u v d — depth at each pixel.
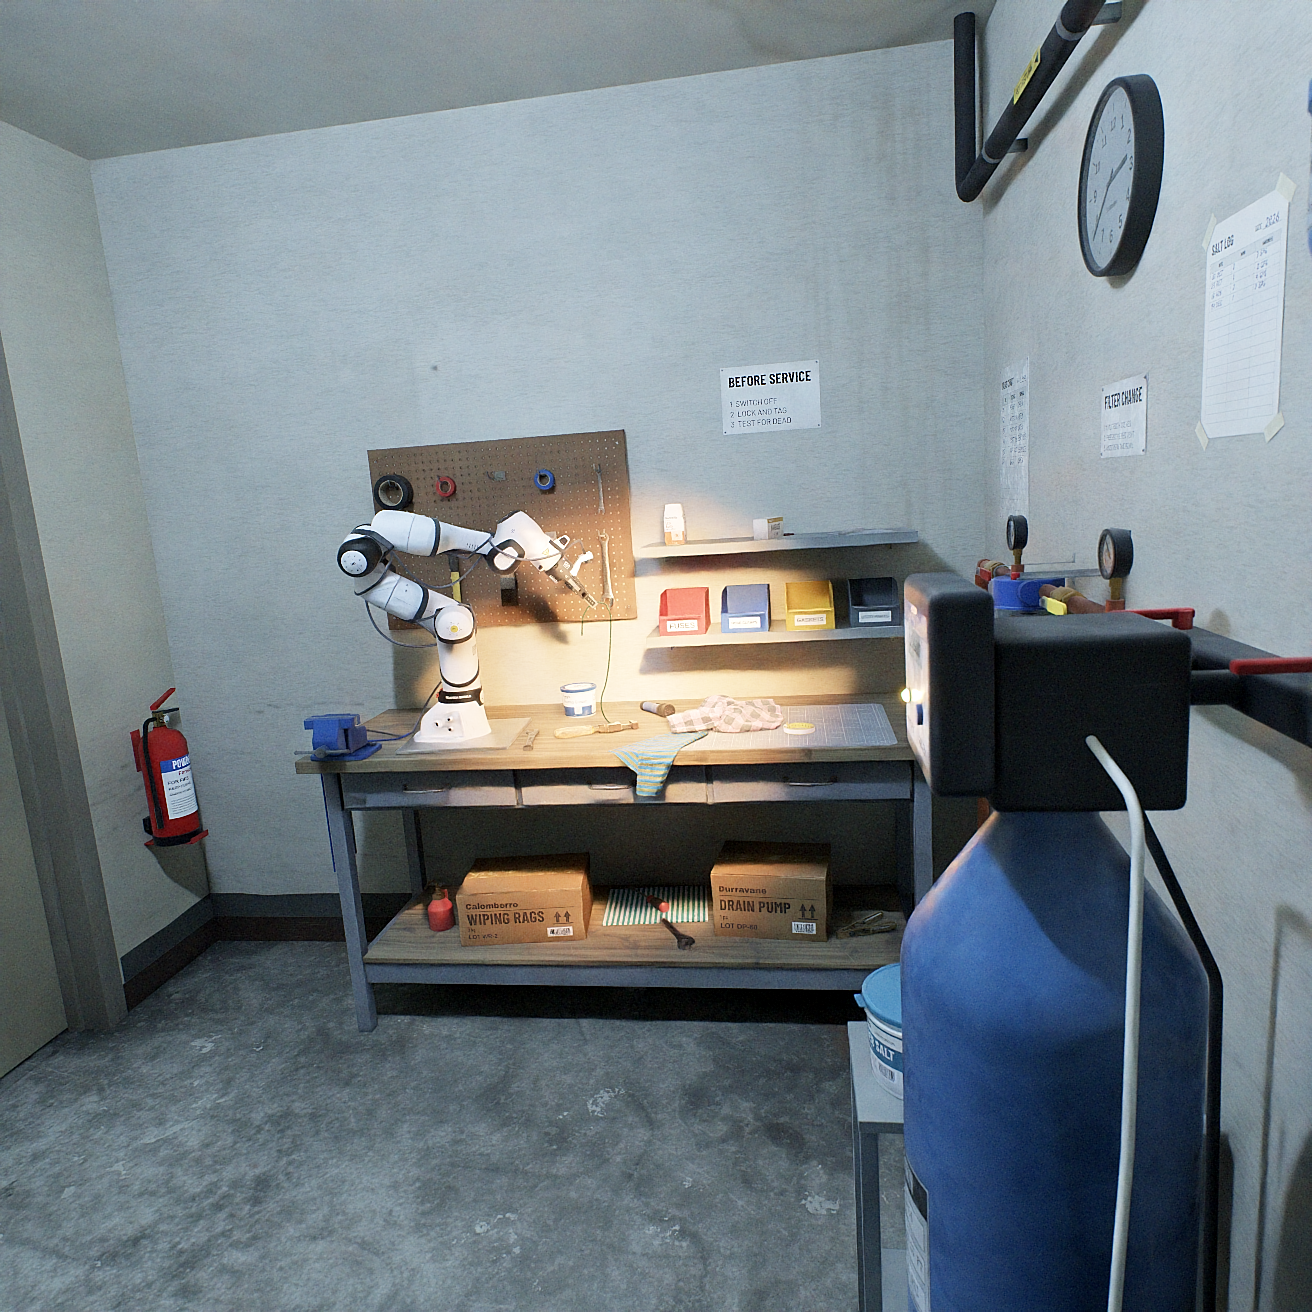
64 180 2.877
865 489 2.819
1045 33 1.960
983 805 2.230
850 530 2.673
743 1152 2.174
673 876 3.149
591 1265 1.884
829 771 2.421
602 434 2.881
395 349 2.950
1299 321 1.041
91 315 2.966
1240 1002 1.253
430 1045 2.695
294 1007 2.956
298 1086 2.545
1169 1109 0.864
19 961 2.742
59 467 2.811
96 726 2.915
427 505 3.007
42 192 2.789
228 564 3.175
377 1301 1.834
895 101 2.609
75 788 2.804
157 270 3.017
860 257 2.698
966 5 2.381
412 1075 2.558
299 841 3.338
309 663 3.200
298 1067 2.633
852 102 2.625
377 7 2.196
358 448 3.030
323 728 2.510
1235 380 1.192
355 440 3.026
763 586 2.900
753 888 2.663
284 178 2.901
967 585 0.880
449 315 2.905
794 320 2.758
